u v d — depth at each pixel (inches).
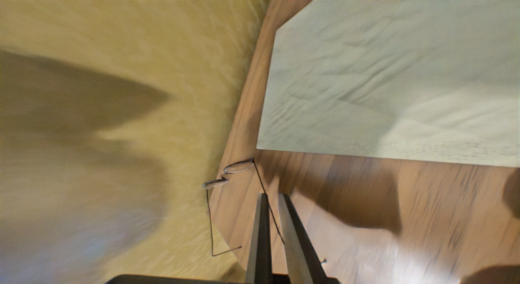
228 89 6.96
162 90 4.68
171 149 5.50
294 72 4.42
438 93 2.08
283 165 4.06
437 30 2.22
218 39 5.78
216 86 6.34
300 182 3.54
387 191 2.31
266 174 4.50
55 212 3.55
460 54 2.00
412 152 2.16
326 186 3.05
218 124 7.08
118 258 5.06
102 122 3.77
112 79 3.69
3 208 2.95
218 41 5.80
